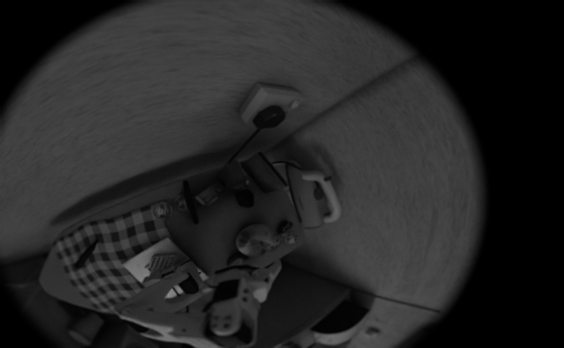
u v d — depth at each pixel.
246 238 0.299
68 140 0.089
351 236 0.431
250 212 0.383
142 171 0.336
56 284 0.136
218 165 0.623
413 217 0.180
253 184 0.398
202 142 0.325
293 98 0.172
